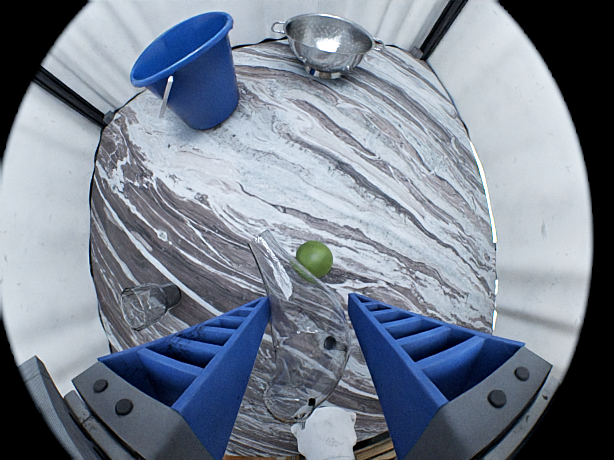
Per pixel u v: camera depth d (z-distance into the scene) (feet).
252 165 1.159
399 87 1.220
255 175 1.156
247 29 1.035
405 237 1.146
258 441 1.045
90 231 1.121
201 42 0.725
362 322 0.222
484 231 1.161
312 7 0.872
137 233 1.128
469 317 1.117
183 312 1.105
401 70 1.239
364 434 1.054
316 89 1.198
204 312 1.108
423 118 1.205
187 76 0.600
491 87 0.606
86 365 0.653
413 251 1.142
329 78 1.194
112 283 1.101
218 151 1.163
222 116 1.089
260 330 0.260
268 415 1.067
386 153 1.175
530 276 0.629
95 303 1.046
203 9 0.648
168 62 0.714
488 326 1.110
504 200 0.942
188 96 0.739
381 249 1.140
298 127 1.176
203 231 1.135
